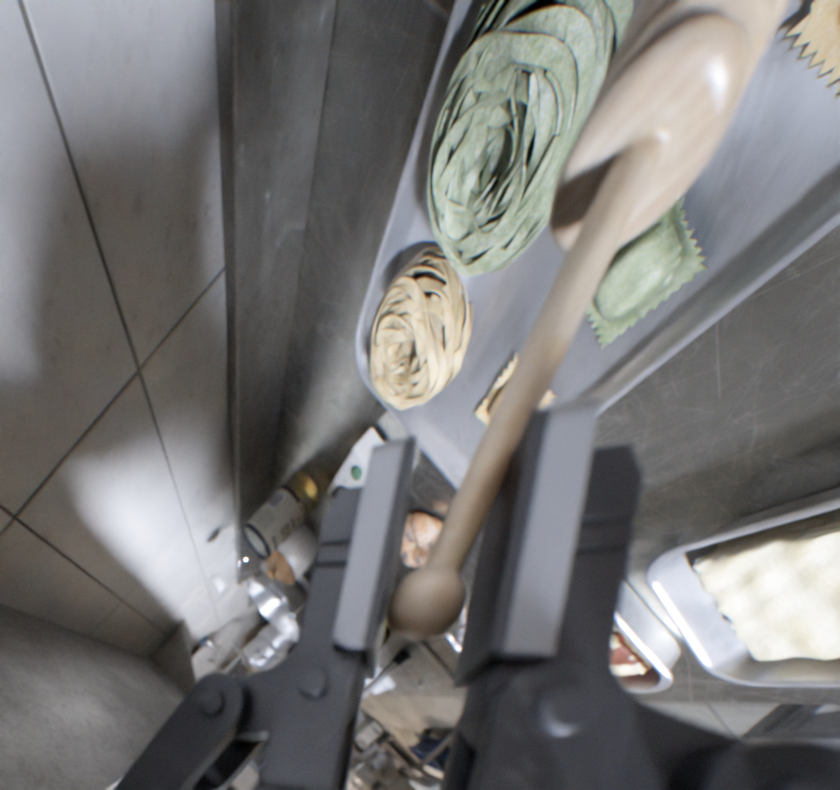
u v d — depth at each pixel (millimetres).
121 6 162
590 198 54
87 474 351
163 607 806
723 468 225
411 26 192
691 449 229
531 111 163
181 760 59
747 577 226
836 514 193
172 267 264
